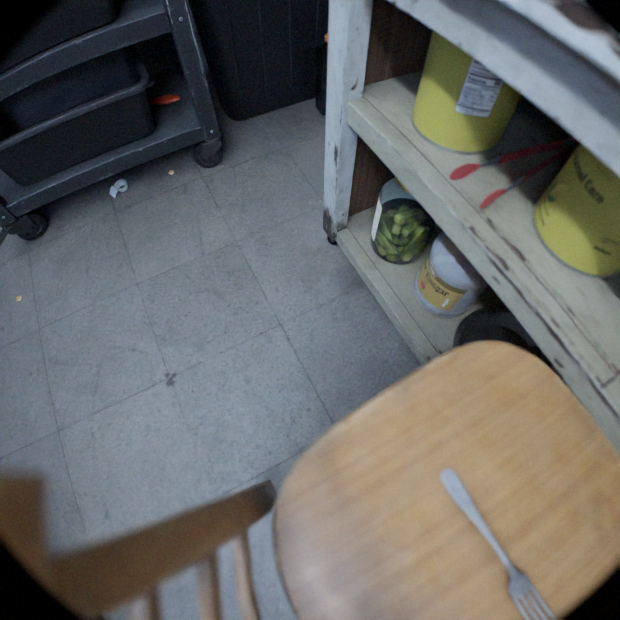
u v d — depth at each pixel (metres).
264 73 1.145
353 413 0.356
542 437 0.343
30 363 0.853
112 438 0.778
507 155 0.518
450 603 0.277
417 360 0.872
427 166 0.534
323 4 1.022
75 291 0.952
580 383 0.404
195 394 0.829
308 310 0.932
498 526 0.306
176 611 0.623
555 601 0.270
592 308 0.426
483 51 0.315
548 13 0.215
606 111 0.241
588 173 0.368
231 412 0.812
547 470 0.328
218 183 1.136
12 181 0.938
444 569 0.291
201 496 0.729
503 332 0.822
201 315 0.923
